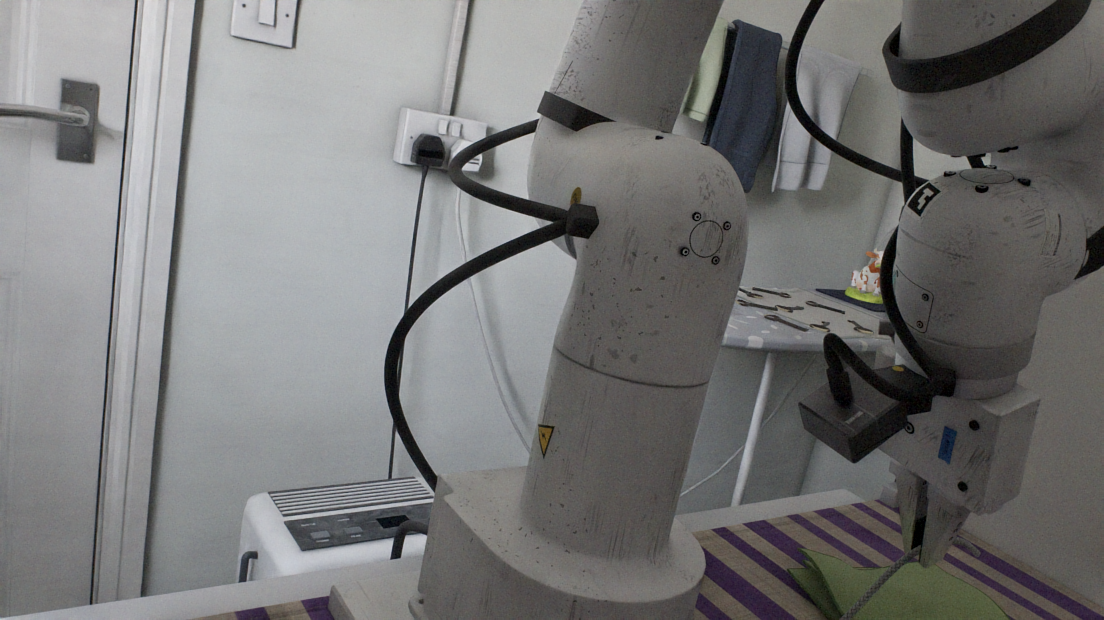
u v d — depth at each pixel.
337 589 0.479
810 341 1.325
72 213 1.125
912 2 0.425
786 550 0.677
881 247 2.185
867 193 2.116
